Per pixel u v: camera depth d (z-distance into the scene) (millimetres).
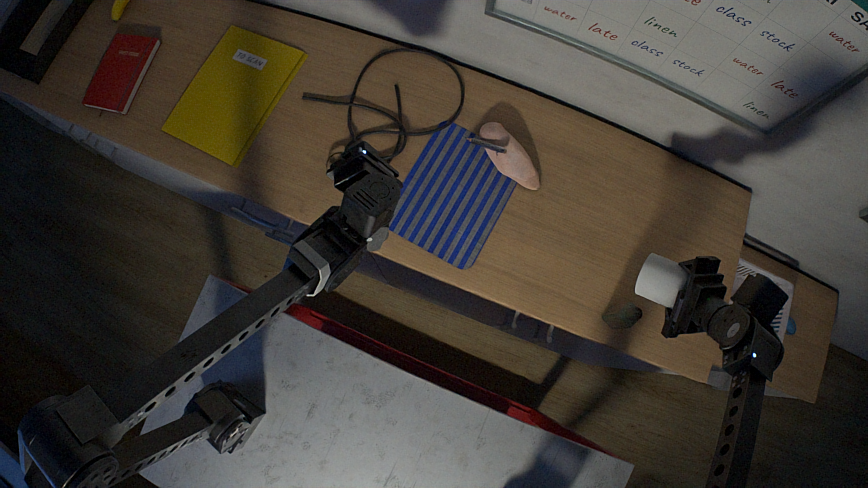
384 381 888
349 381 887
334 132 1029
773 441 1719
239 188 1002
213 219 1914
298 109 1041
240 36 1077
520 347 1816
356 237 637
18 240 1890
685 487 1690
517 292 960
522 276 966
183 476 841
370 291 1858
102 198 1933
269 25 1089
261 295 548
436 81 1055
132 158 1340
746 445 444
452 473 852
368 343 1670
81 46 1090
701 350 934
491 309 1231
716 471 450
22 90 1066
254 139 1025
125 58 1052
